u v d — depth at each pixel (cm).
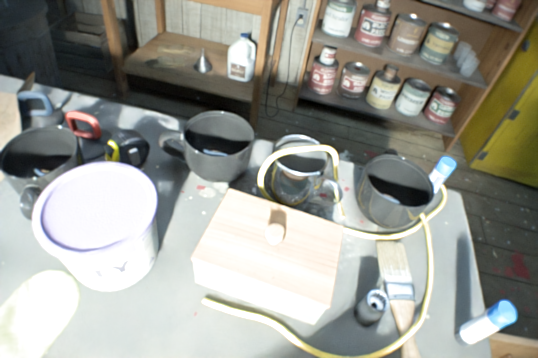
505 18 152.6
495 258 158.3
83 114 49.3
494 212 181.1
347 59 218.6
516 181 204.4
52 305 35.5
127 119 60.0
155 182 50.8
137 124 59.4
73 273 36.8
